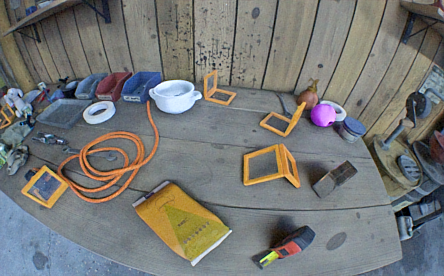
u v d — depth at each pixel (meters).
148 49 0.638
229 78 0.701
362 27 0.387
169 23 0.542
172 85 0.573
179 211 0.276
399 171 0.436
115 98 0.610
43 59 0.697
